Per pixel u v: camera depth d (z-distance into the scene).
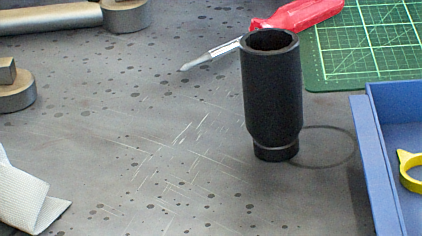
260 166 0.751
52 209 0.717
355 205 0.695
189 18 1.006
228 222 0.691
